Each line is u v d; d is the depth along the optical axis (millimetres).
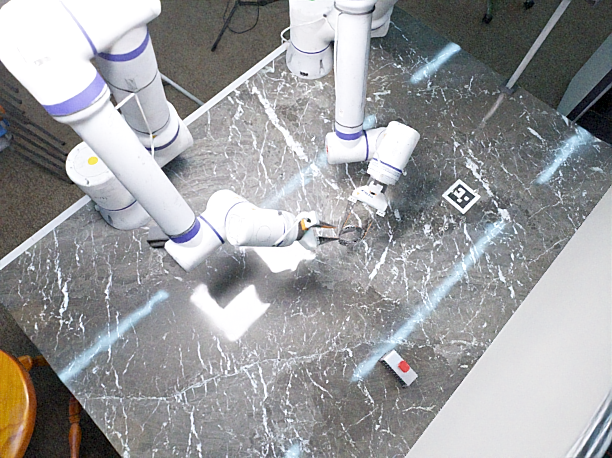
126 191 1251
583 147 1555
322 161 1514
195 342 1267
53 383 2039
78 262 1356
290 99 1617
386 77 1665
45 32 636
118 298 1314
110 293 1320
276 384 1226
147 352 1254
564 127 1588
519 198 1470
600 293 884
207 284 1336
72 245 1378
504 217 1442
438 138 1560
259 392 1217
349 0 961
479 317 1310
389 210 1445
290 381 1230
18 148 2536
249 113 1589
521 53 2889
